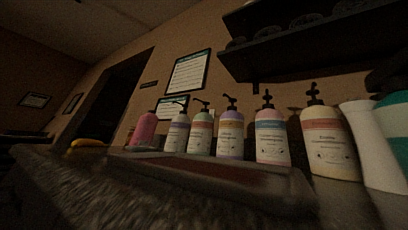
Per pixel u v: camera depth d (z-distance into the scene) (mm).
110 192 115
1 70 1925
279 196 90
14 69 2021
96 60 2677
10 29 2014
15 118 1975
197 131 453
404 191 174
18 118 1998
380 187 190
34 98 2143
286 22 559
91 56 2553
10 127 1930
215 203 109
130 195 109
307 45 381
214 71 763
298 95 476
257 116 390
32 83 2152
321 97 437
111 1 1478
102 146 571
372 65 410
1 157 1351
